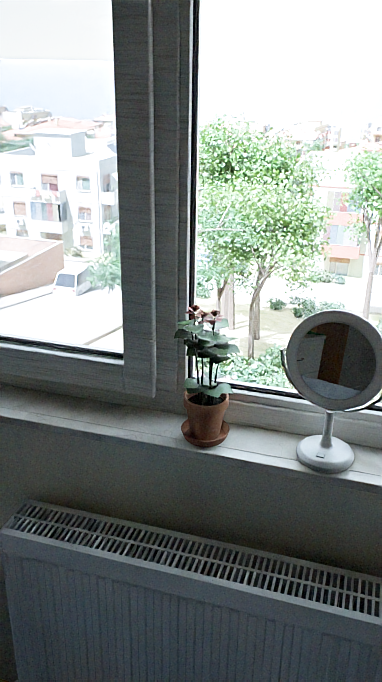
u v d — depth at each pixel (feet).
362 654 3.628
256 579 4.054
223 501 4.060
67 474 4.371
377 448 3.902
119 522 4.221
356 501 3.763
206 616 3.866
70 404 4.347
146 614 4.032
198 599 3.829
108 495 4.335
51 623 4.331
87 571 4.023
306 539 3.982
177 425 4.115
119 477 4.241
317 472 3.664
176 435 4.005
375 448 3.902
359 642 3.585
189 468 4.036
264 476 3.889
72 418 4.178
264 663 3.891
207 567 3.861
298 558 4.060
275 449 3.875
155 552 4.013
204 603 3.831
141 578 3.904
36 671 4.612
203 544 4.043
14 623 4.452
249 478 3.928
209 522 4.163
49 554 4.066
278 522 3.995
